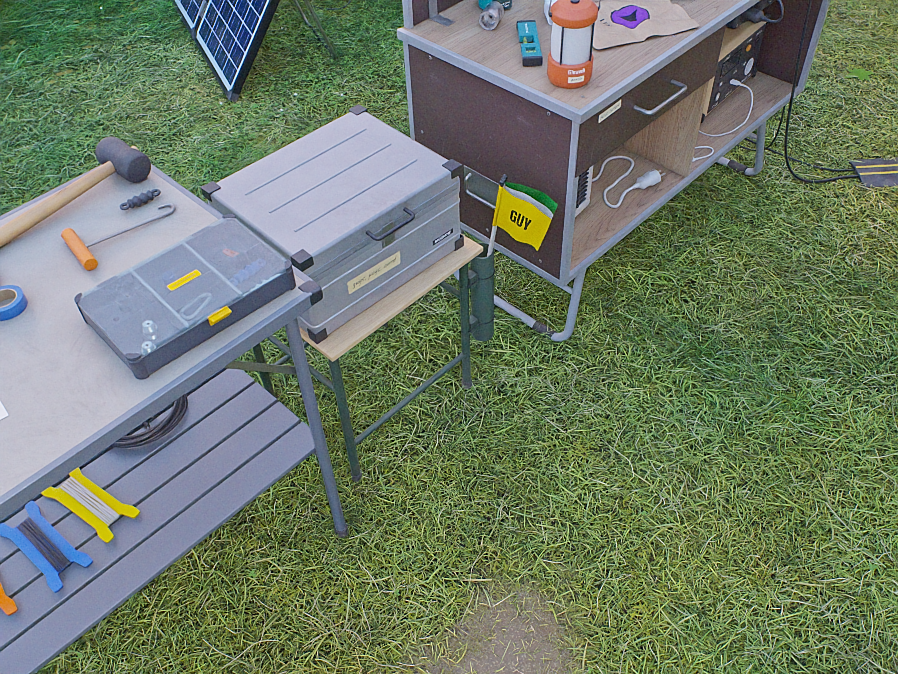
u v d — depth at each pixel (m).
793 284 2.293
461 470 1.937
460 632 1.679
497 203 1.714
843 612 1.668
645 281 2.334
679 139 2.100
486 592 1.734
